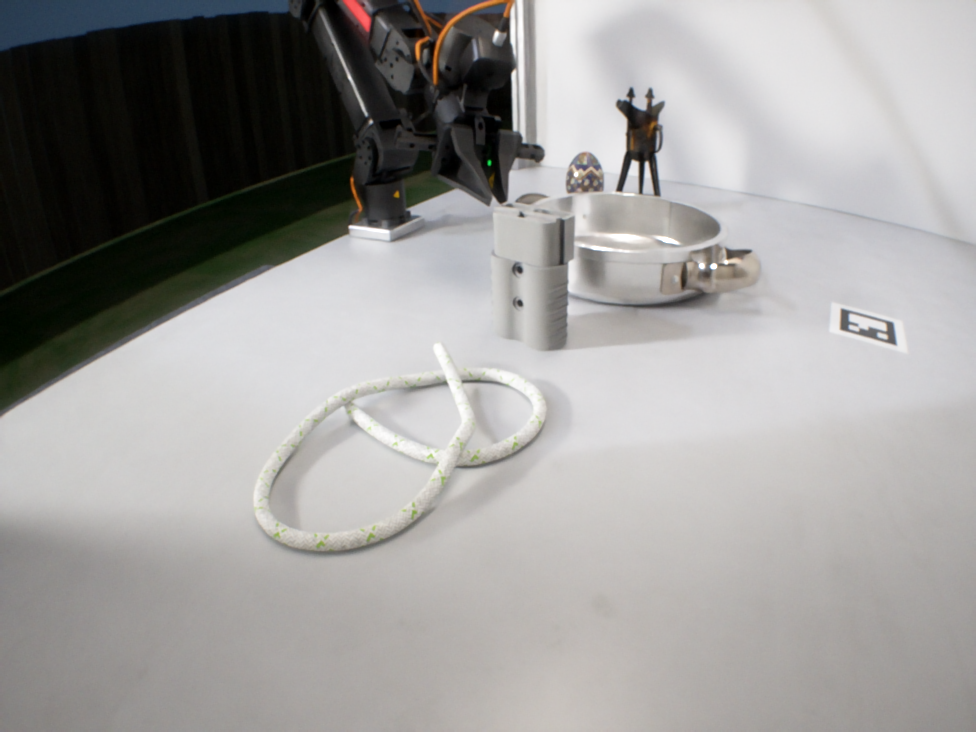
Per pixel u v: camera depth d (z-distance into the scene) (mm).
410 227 788
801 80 832
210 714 216
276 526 305
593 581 279
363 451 377
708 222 629
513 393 430
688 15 882
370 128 699
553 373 453
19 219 3613
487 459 358
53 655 231
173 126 4709
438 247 730
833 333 498
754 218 834
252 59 5280
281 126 5901
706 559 285
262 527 310
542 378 447
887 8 693
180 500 337
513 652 247
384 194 751
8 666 221
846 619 241
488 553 299
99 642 242
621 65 992
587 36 998
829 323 516
